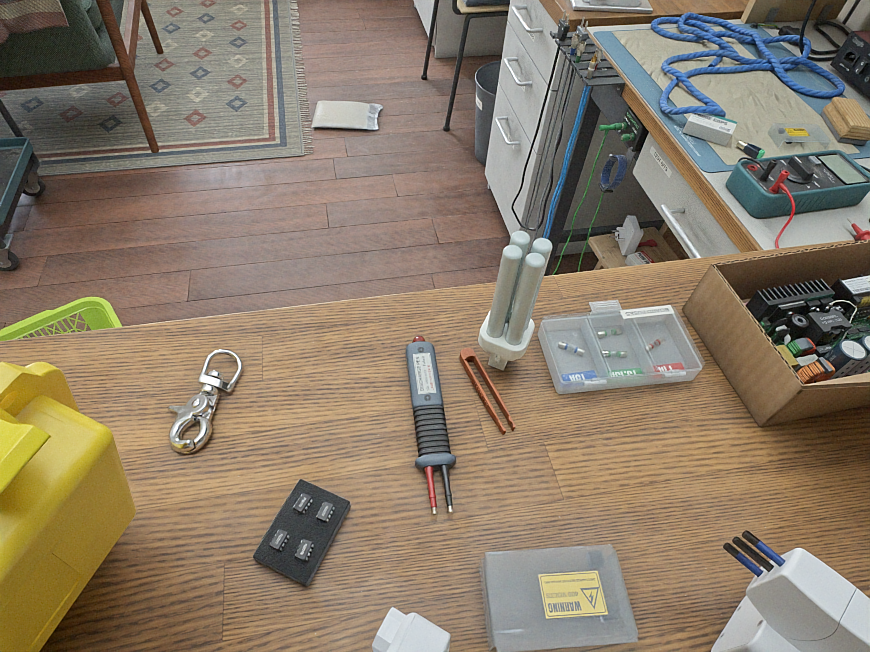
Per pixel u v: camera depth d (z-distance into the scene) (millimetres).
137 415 372
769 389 370
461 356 404
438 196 1927
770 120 928
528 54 1406
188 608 302
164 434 364
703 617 310
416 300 445
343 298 1621
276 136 2098
